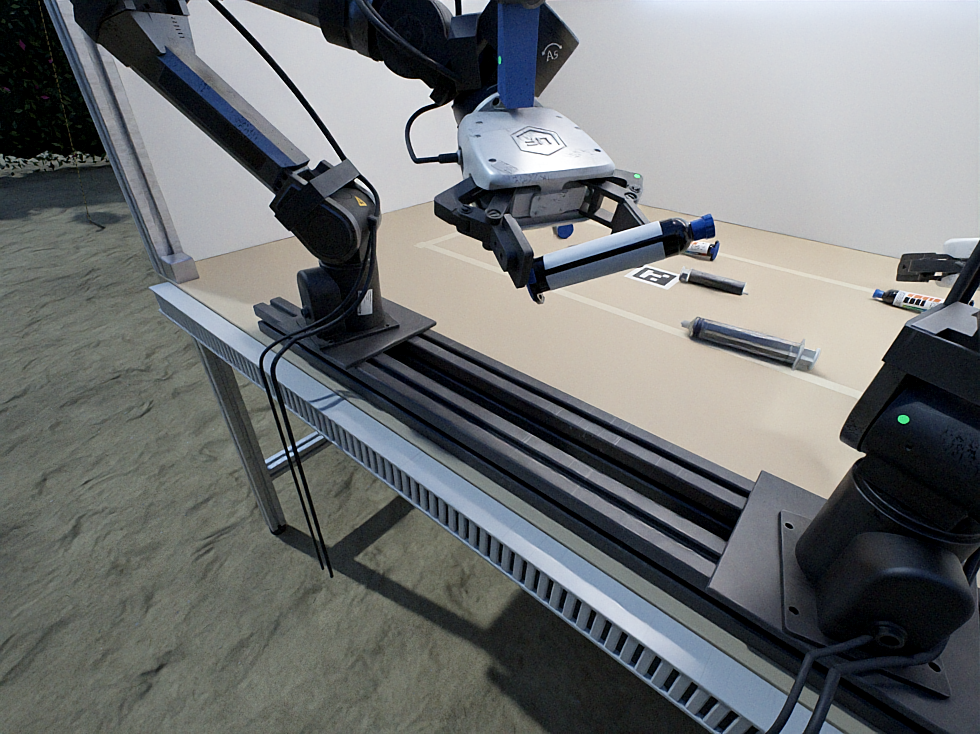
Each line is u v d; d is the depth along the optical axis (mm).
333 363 546
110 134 642
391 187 1090
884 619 246
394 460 448
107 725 853
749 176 1061
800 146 979
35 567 1105
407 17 359
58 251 2713
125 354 1851
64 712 868
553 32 358
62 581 1078
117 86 628
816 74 915
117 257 2669
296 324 560
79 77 615
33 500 1261
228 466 1384
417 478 430
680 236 283
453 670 948
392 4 355
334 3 366
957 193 864
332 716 876
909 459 234
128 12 376
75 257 2650
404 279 792
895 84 854
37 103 3909
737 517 363
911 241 933
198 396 1653
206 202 803
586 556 366
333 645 981
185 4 432
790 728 278
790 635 274
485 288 772
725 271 869
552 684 932
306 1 369
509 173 310
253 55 770
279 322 578
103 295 2268
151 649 964
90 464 1372
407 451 459
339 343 522
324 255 476
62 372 1738
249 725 860
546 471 384
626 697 920
